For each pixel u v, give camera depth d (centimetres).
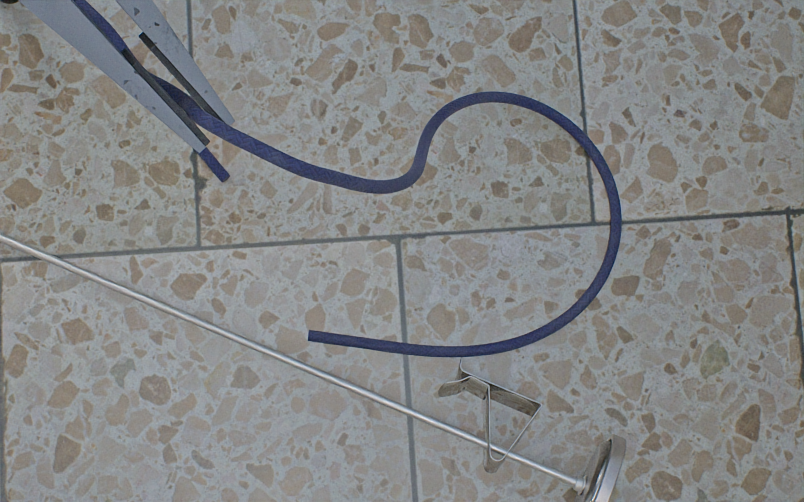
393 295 47.8
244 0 49.3
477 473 46.9
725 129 49.1
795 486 47.2
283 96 48.8
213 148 48.4
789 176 48.9
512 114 49.0
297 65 49.0
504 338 47.7
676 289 48.1
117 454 46.6
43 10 32.0
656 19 49.7
